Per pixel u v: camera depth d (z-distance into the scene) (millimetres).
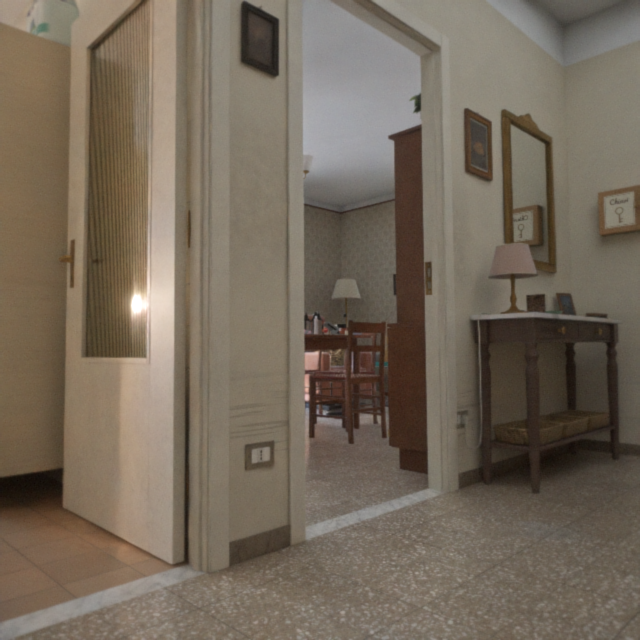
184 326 1773
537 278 3335
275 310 1895
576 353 3652
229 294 1752
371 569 1677
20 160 2389
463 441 2680
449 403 2589
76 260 2329
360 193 7841
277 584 1576
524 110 3317
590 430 3082
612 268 3514
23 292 2373
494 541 1911
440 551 1821
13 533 2033
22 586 1576
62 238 2496
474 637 1280
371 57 4173
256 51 1879
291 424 1905
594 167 3612
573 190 3702
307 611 1413
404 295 3043
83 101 2335
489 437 2706
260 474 1818
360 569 1678
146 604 1458
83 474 2203
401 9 2469
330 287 8322
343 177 7100
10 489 2679
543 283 3390
